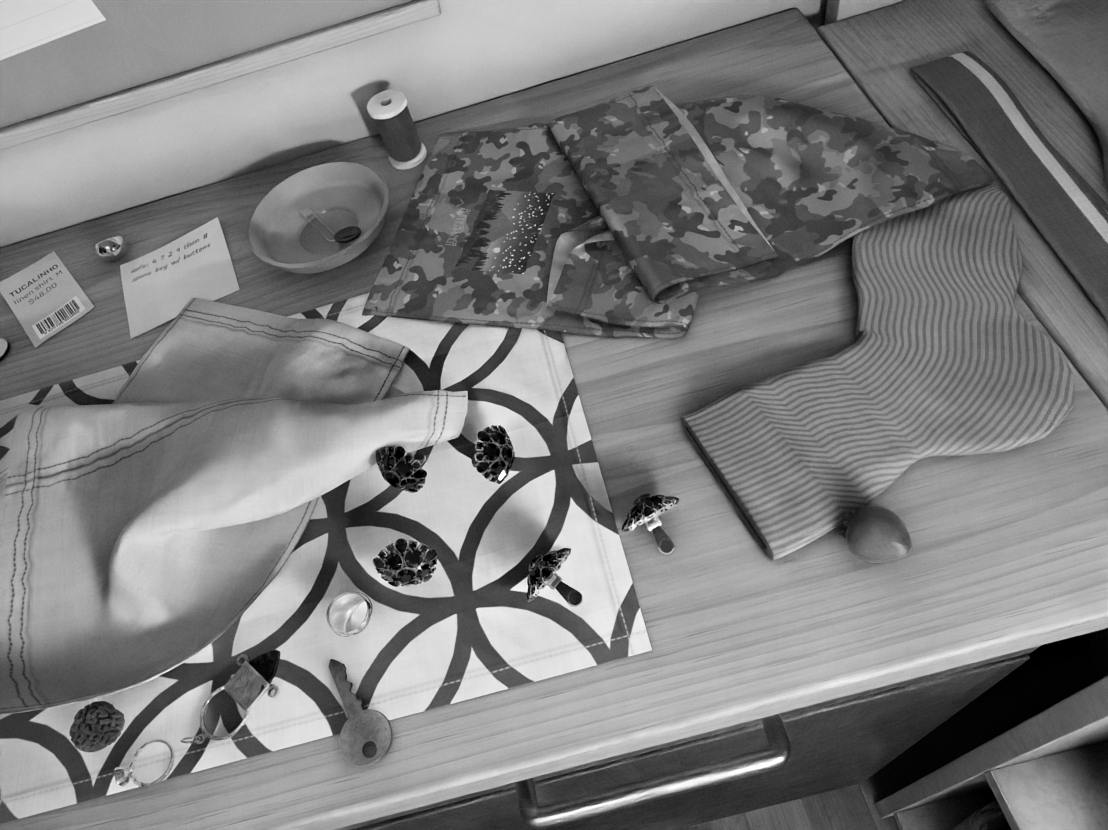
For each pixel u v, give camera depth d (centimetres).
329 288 47.8
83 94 48.4
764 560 33.4
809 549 33.3
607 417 38.9
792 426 35.6
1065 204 40.0
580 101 53.1
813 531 32.6
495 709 32.2
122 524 39.4
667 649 32.2
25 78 46.9
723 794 74.4
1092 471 32.8
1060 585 30.6
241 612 35.1
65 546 39.6
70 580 38.9
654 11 52.6
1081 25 46.4
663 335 40.8
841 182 43.3
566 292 43.0
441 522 37.3
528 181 49.3
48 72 46.9
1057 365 34.6
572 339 42.0
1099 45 45.3
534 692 32.3
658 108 48.4
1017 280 37.6
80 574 39.1
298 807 31.6
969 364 35.5
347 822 32.7
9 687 33.8
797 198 43.9
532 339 42.3
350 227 49.2
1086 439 33.6
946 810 93.6
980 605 30.8
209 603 37.0
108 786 33.4
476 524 36.8
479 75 53.8
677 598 33.2
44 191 54.2
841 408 35.3
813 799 105.8
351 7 47.4
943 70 46.9
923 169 41.7
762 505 33.4
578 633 33.1
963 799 93.9
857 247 40.1
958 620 30.6
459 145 52.6
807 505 33.1
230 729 33.7
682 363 39.8
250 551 38.0
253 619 36.4
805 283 41.0
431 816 48.6
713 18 53.9
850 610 31.6
